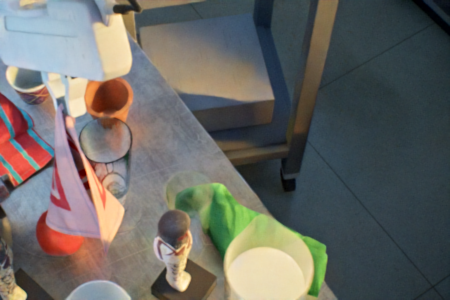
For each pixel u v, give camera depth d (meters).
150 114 1.178
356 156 2.130
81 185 0.867
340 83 2.255
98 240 1.073
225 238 1.037
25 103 1.186
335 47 2.322
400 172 2.104
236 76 1.874
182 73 1.879
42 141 1.152
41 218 1.034
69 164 0.854
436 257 1.977
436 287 1.937
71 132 0.821
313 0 1.484
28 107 1.186
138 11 0.670
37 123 1.171
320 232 2.014
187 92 1.851
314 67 1.625
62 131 0.824
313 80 1.664
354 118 2.193
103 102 1.167
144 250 1.065
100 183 0.968
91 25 0.706
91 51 0.715
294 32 2.352
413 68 2.281
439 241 2.000
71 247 1.024
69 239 1.019
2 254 0.888
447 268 1.962
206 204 1.055
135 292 1.034
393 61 2.294
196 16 2.385
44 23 0.772
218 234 1.041
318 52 1.584
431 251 1.986
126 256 1.060
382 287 1.937
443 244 1.996
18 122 1.152
